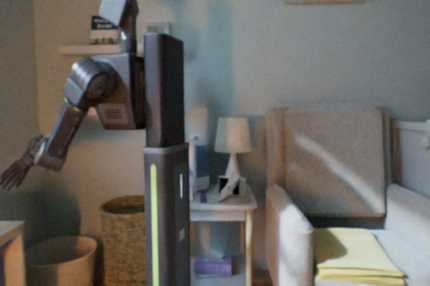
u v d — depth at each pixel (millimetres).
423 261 1377
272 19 2050
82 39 2078
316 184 1830
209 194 1858
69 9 2063
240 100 2097
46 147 1152
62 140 1147
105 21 2044
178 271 1257
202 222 2170
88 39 2078
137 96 1191
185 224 1309
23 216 1951
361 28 2046
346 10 2038
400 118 2091
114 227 1759
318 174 1834
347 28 2047
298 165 1840
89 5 2059
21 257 1310
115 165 2146
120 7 1217
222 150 1888
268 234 1795
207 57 2076
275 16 2048
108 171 2150
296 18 2047
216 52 2072
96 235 2189
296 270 1290
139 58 1200
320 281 1295
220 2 2045
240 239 2177
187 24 2060
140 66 1205
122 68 1151
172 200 1198
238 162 2132
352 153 1840
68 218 2182
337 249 1446
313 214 1822
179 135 1276
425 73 2064
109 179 2155
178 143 1269
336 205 1819
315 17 2044
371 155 1837
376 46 2054
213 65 2080
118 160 2143
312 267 1317
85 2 2058
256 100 2095
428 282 1275
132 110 1167
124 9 1222
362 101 2085
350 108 1892
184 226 1300
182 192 1275
